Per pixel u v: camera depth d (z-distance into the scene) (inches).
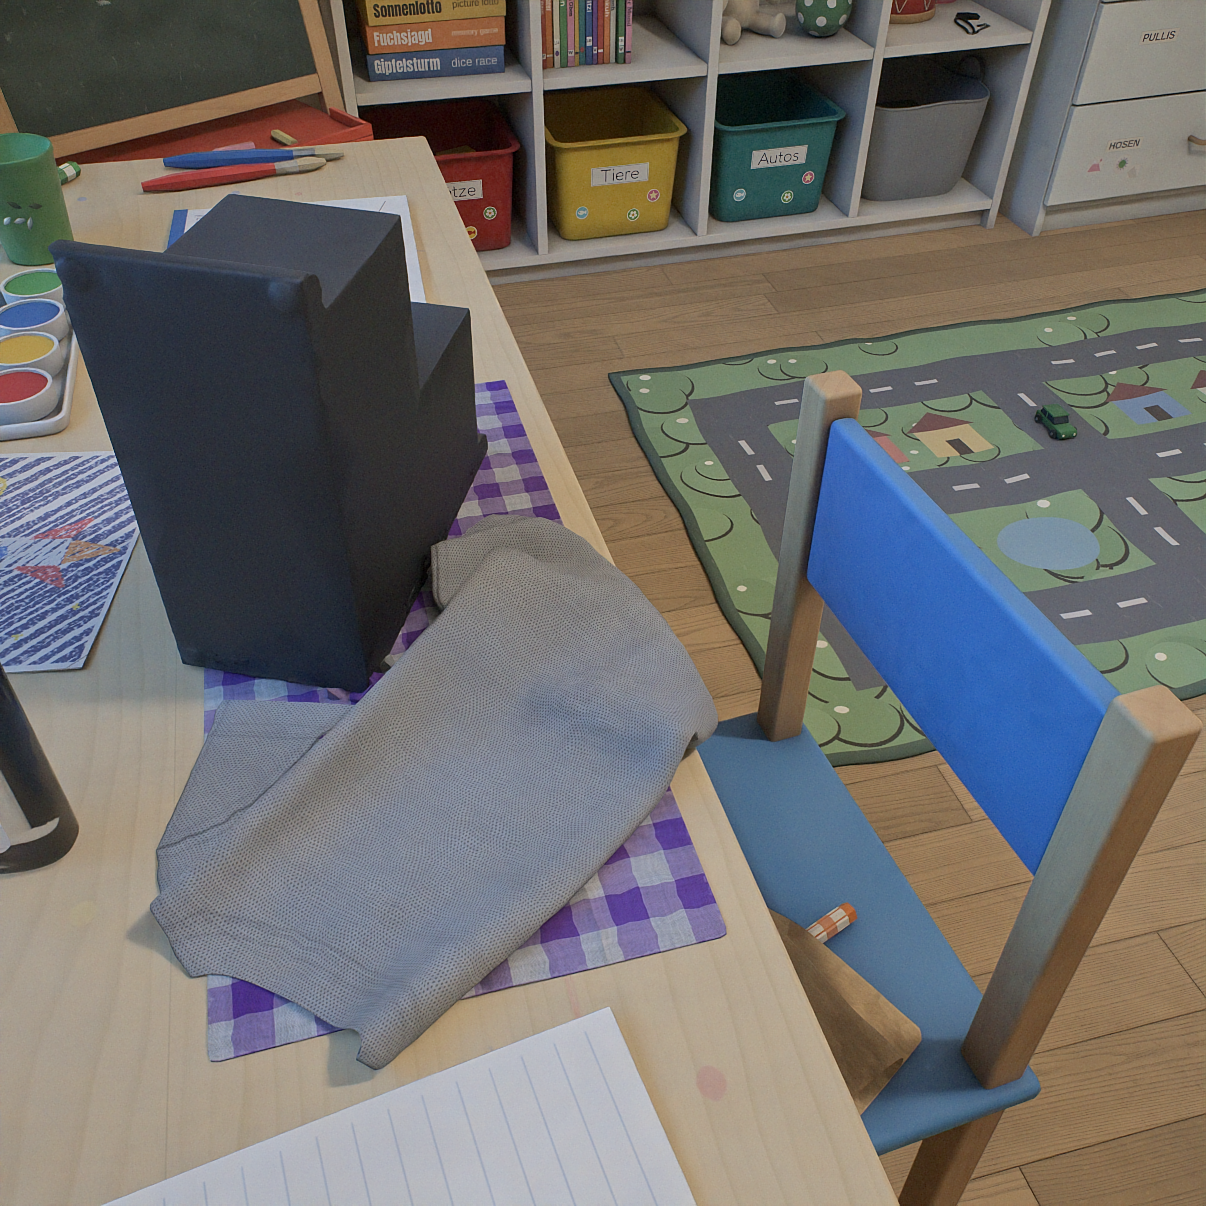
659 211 100.26
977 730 25.71
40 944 19.02
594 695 22.03
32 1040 17.78
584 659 23.22
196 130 78.19
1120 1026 48.02
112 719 22.81
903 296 98.15
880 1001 30.03
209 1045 17.63
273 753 21.94
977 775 26.13
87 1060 17.53
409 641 24.42
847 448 28.56
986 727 25.33
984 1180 43.39
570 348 91.56
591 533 27.34
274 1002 18.15
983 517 74.20
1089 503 75.22
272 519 20.50
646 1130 16.40
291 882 19.64
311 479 19.68
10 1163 16.42
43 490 28.61
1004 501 75.50
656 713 21.34
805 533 31.62
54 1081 17.29
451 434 26.25
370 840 20.28
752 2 95.68
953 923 51.63
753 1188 16.08
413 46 87.29
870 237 106.91
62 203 37.87
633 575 70.11
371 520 21.72
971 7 103.02
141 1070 17.40
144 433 19.78
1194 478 77.37
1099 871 22.69
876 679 63.04
